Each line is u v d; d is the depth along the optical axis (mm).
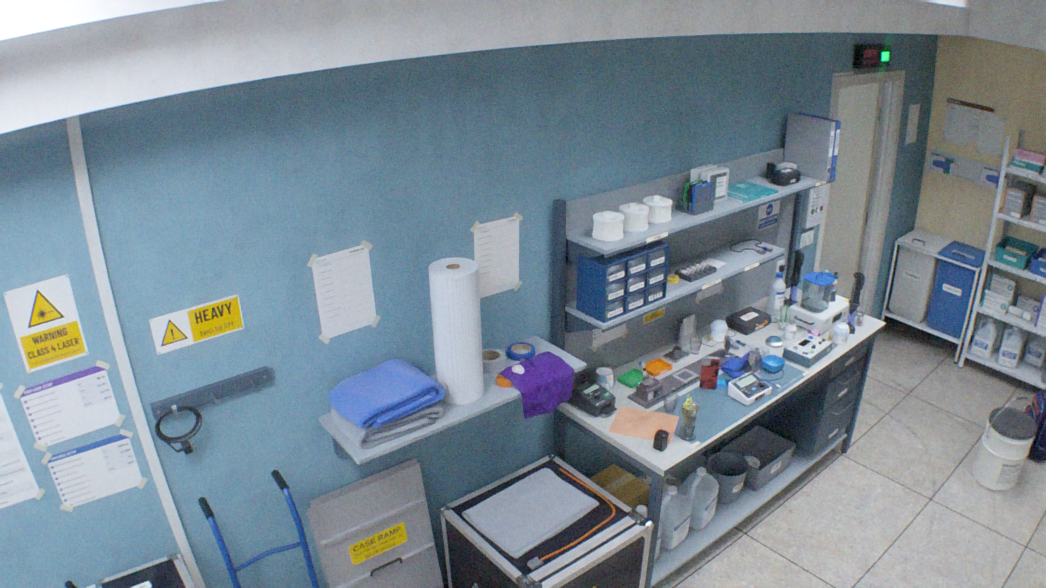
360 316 2523
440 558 3166
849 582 3195
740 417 3046
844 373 3769
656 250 2991
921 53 4780
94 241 1847
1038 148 4498
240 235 2155
